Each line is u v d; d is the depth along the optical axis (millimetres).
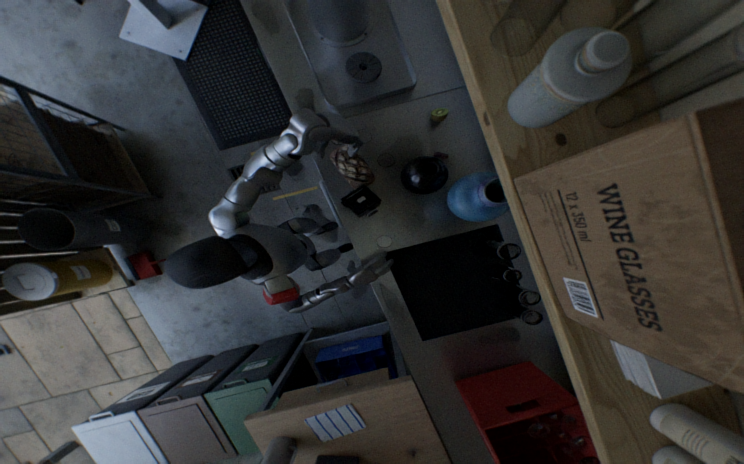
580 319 369
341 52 715
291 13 699
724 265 183
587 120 363
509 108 353
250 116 1569
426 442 911
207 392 1221
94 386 1820
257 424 887
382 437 905
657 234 216
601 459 467
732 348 202
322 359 1362
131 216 1647
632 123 365
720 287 192
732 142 169
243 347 1756
